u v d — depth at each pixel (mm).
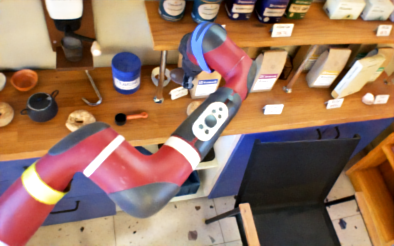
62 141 629
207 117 718
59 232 1743
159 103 1212
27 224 626
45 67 1212
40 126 1080
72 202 1475
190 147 692
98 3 1038
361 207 1390
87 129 631
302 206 1604
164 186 645
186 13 1065
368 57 1252
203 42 796
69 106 1142
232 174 1635
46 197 622
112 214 1728
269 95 1332
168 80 1219
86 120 1091
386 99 1411
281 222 1537
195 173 1783
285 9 1125
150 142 1141
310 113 1313
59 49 1111
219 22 1067
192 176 1857
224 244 1853
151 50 1257
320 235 1520
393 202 2112
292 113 1297
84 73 1236
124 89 1188
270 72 1236
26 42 1098
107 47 1198
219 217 1621
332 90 1409
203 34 789
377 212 2051
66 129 1090
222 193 1851
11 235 618
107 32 1141
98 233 1775
